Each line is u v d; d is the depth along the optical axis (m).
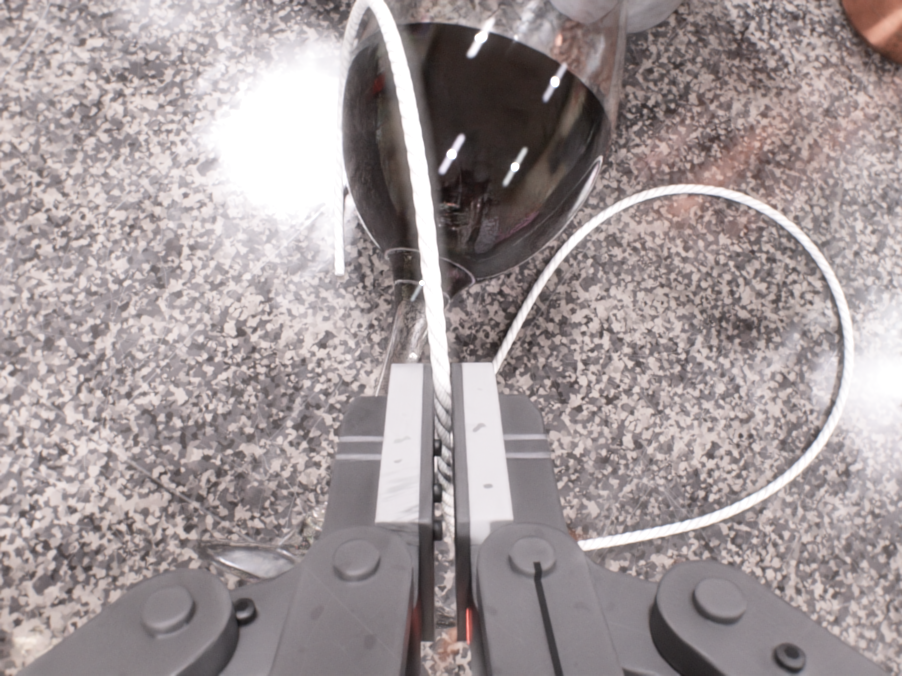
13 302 0.202
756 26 0.264
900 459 0.233
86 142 0.215
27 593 0.186
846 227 0.250
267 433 0.204
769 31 0.265
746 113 0.255
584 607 0.072
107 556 0.191
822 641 0.068
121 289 0.207
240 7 0.234
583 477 0.215
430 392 0.106
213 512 0.197
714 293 0.236
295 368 0.210
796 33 0.267
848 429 0.233
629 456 0.219
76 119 0.217
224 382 0.206
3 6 0.221
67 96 0.218
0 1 0.222
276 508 0.200
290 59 0.232
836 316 0.242
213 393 0.204
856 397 0.236
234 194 0.219
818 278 0.244
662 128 0.248
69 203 0.210
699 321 0.233
